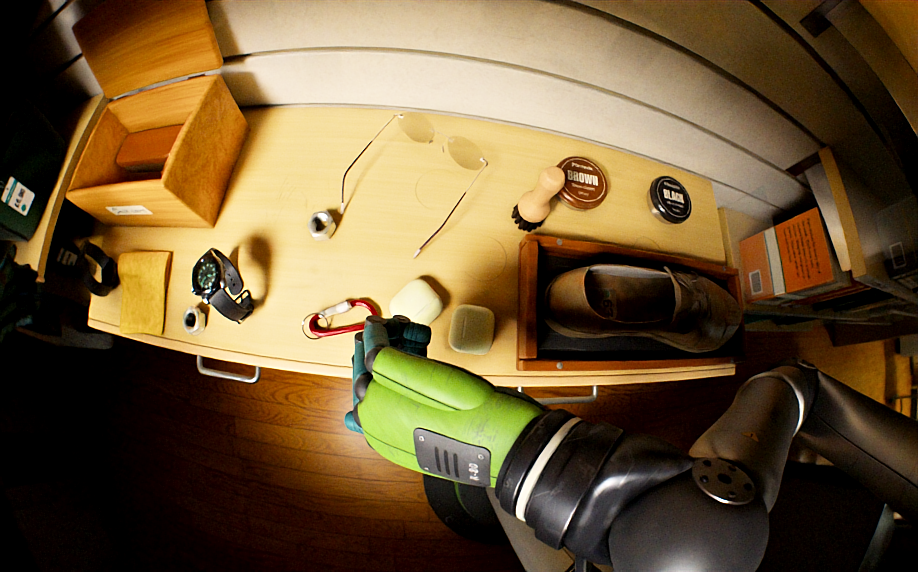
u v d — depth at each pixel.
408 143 0.371
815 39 0.211
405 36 0.266
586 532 0.119
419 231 0.354
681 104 0.367
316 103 0.348
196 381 0.740
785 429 0.180
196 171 0.211
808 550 0.657
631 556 0.098
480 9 0.245
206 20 0.134
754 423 0.167
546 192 0.319
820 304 0.664
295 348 0.284
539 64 0.321
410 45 0.279
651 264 0.422
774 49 0.246
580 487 0.113
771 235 0.529
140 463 0.516
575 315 0.307
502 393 0.152
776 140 0.399
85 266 0.123
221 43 0.186
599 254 0.390
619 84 0.346
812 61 0.242
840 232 0.379
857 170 0.412
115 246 0.191
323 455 0.873
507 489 0.126
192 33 0.134
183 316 0.224
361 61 0.287
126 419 0.530
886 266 0.381
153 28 0.093
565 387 1.198
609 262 0.409
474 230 0.375
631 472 0.114
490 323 0.337
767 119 0.360
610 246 0.392
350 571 0.782
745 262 0.593
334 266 0.315
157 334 0.213
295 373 0.902
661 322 0.329
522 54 0.306
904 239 0.342
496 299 0.366
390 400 0.147
